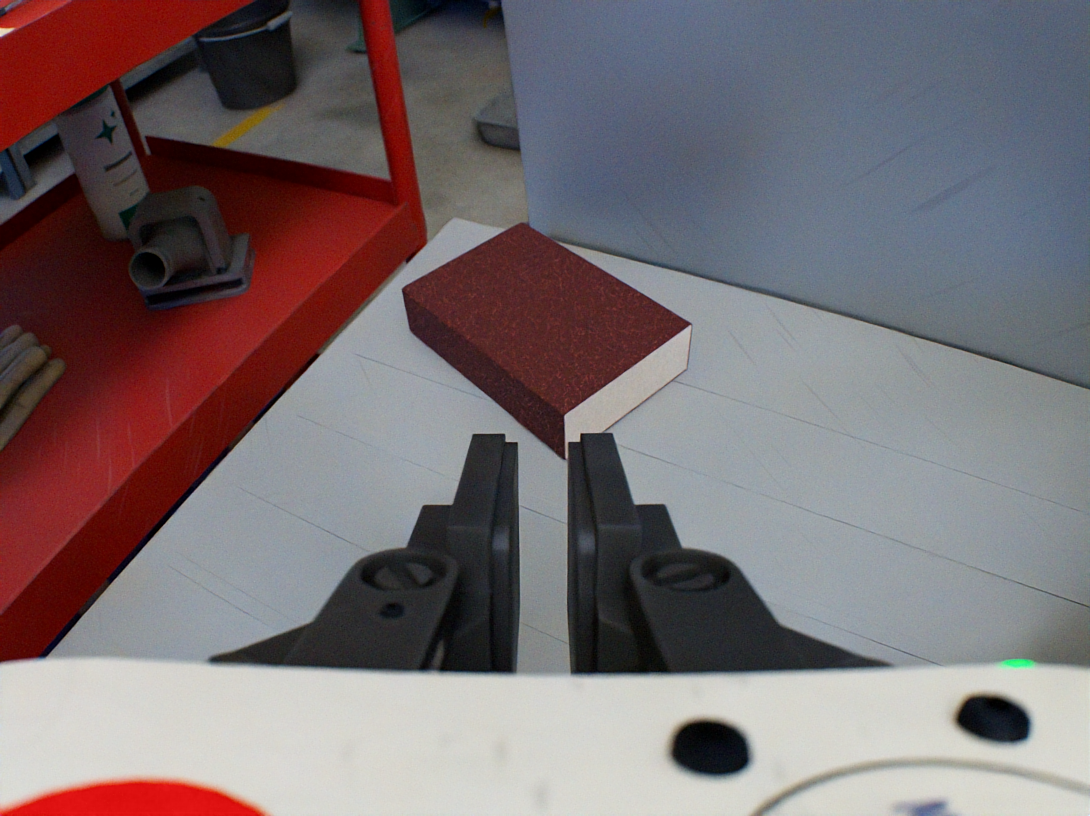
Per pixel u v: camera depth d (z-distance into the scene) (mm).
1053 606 221
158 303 707
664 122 310
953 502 255
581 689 50
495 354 298
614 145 331
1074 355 278
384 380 331
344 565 267
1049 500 248
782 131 285
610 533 87
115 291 743
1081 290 258
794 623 233
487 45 2266
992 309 287
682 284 354
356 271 705
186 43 2302
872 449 276
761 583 244
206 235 668
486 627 85
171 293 724
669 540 101
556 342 299
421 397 321
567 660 234
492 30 2354
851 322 325
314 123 2008
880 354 309
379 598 78
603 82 311
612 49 297
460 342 312
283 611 257
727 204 323
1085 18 196
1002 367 296
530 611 247
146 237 676
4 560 520
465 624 83
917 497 259
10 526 542
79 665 54
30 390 635
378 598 78
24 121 387
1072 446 264
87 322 712
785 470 274
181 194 665
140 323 700
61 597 502
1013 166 243
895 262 298
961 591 231
